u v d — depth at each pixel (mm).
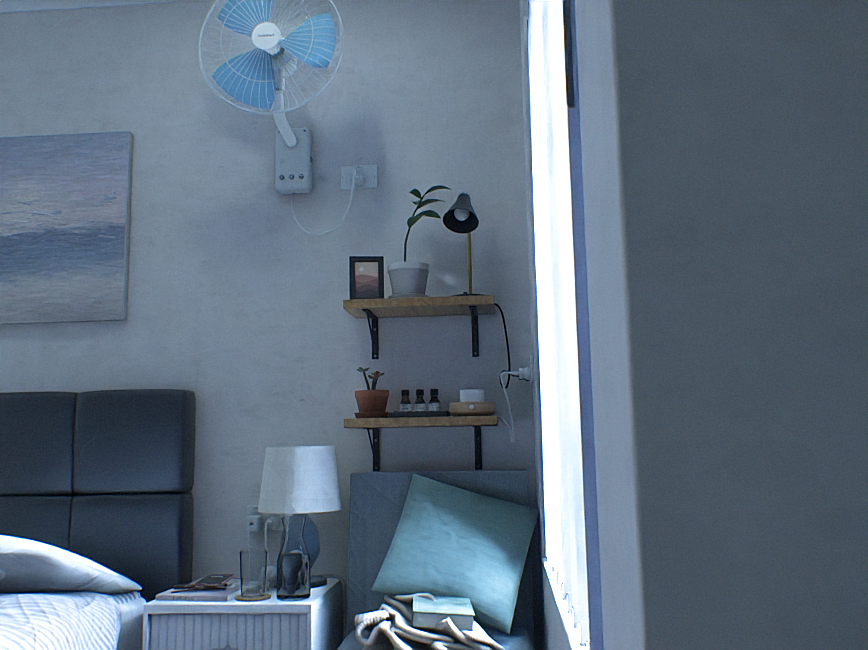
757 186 635
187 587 2146
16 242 2631
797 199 632
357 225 2582
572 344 1274
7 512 2431
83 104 2713
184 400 2442
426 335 2518
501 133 2583
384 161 2602
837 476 603
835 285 621
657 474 613
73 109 2714
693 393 619
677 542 606
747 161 639
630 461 627
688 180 640
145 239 2633
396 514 2321
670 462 614
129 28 2736
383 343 2525
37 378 2601
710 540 604
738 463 609
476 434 2339
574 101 959
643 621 601
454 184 2573
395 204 2580
